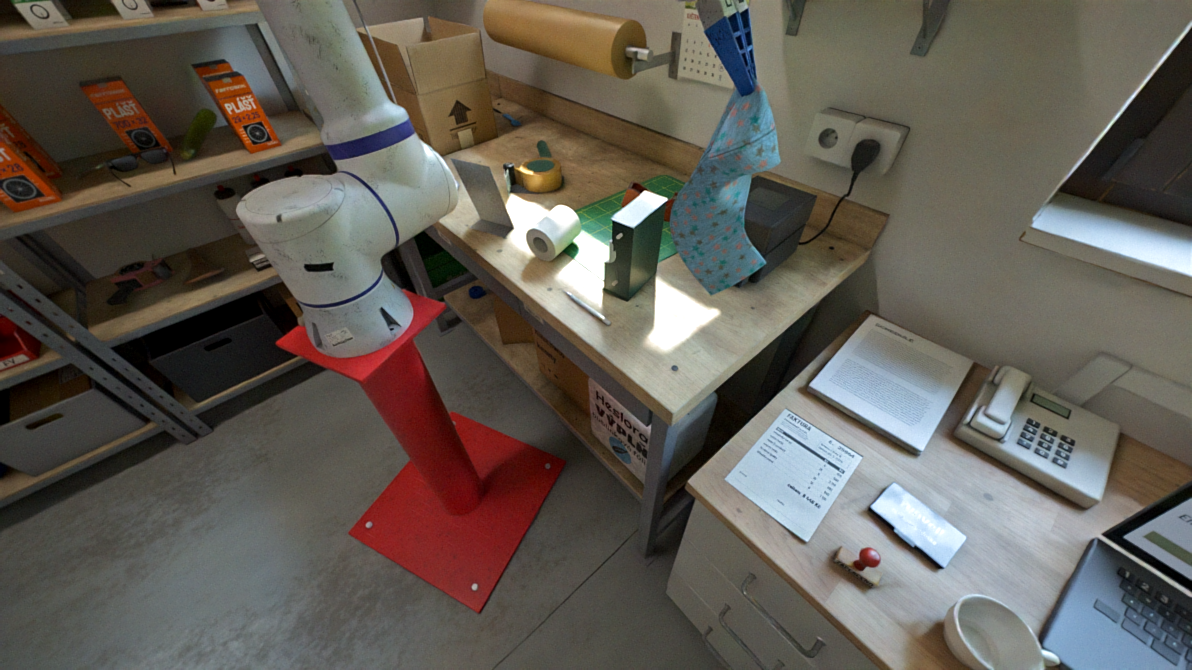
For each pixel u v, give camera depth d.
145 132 1.360
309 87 0.703
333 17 0.663
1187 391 0.684
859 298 1.028
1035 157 0.692
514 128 1.499
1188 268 0.627
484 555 1.355
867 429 0.797
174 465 1.619
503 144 1.402
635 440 1.175
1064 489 0.691
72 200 1.191
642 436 1.128
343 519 1.459
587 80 1.354
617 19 1.001
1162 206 0.710
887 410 0.801
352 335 0.802
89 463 1.503
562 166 1.275
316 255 0.694
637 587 1.292
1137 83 0.587
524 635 1.215
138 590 1.325
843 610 0.598
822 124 0.865
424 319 0.898
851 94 0.838
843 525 0.677
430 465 1.195
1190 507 0.566
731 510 0.698
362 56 0.711
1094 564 0.617
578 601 1.270
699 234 0.537
